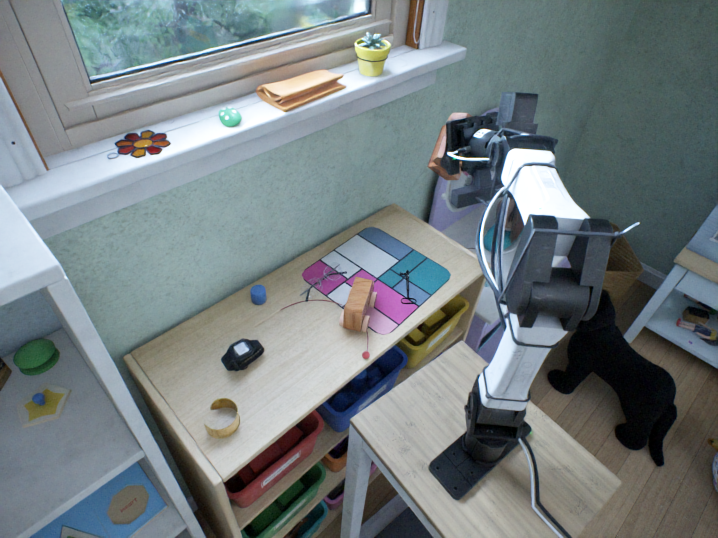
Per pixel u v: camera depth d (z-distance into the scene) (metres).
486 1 1.183
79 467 0.635
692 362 2.045
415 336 1.230
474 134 0.852
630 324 2.182
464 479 0.773
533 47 1.479
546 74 1.649
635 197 2.234
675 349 2.091
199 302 1.035
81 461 0.640
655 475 1.682
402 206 1.437
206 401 0.875
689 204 2.083
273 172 0.981
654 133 2.054
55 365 0.745
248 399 0.881
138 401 1.070
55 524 0.845
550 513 0.752
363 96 0.947
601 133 2.213
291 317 1.028
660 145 2.059
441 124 1.342
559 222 0.551
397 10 1.033
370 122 1.116
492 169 1.646
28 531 0.583
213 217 0.933
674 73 1.907
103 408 0.696
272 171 0.978
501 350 0.674
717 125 1.884
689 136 1.967
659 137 2.048
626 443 1.734
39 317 0.759
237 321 1.013
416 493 0.763
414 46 1.093
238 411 0.863
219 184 0.899
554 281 0.550
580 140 2.298
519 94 0.732
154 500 0.878
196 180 0.858
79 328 0.470
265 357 0.950
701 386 1.959
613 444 1.756
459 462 0.793
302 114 0.858
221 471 0.785
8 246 0.432
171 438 0.969
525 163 0.649
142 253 0.861
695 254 1.789
